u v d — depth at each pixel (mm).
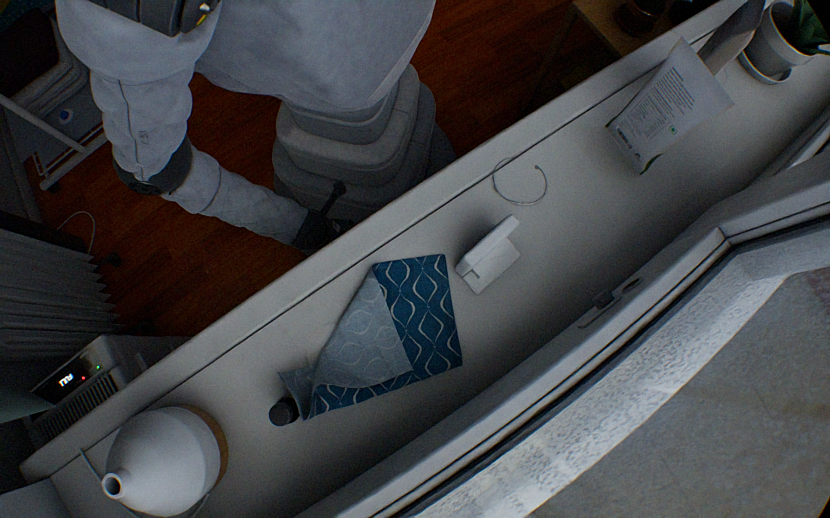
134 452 340
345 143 833
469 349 470
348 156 829
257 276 1374
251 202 594
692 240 391
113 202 1416
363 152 830
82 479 441
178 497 357
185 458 368
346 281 482
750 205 340
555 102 519
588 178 503
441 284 479
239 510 439
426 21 539
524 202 497
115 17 198
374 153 830
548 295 480
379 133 827
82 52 221
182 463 364
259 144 1449
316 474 447
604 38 919
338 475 447
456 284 482
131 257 1383
